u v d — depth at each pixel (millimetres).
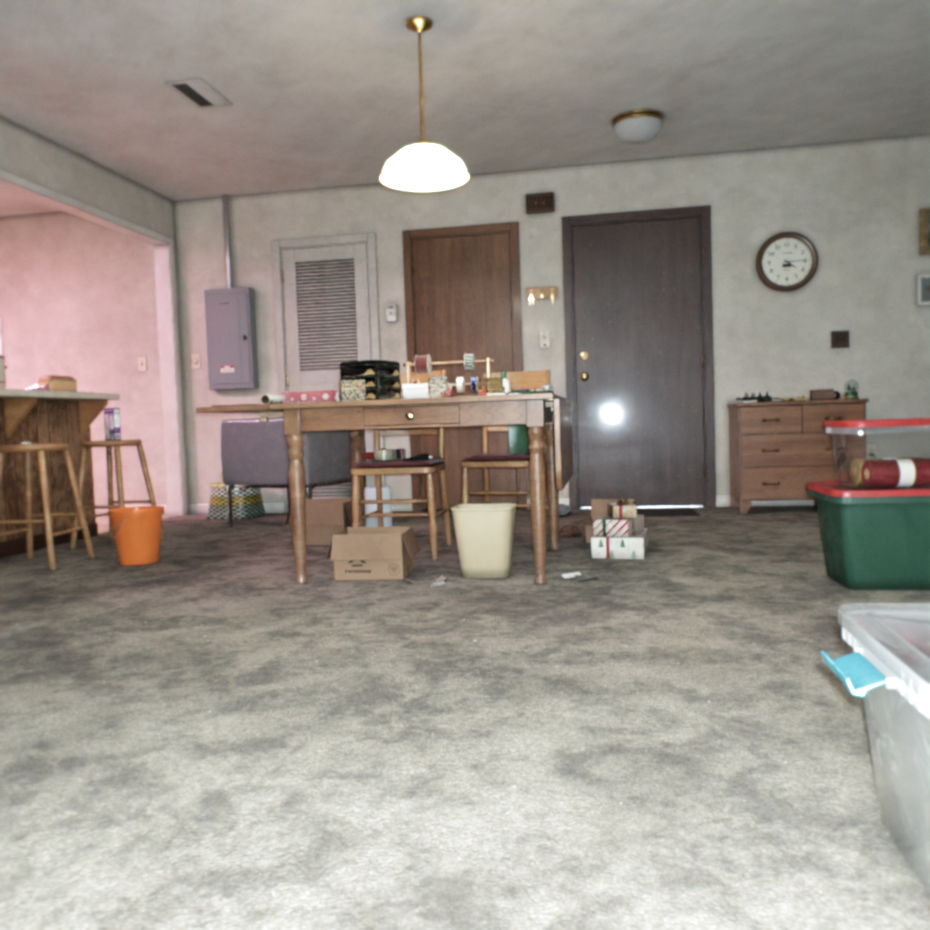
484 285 5842
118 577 3675
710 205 5525
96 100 4289
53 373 6498
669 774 1473
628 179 5622
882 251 5361
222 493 5847
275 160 5349
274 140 4976
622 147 5324
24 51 3715
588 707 1828
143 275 6310
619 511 3794
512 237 5774
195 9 3396
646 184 5603
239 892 1145
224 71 3993
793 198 5439
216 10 3410
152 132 4774
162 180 5694
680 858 1194
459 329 5893
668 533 4454
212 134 4840
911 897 1080
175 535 5085
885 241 5354
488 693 1944
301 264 6080
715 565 3475
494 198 5794
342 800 1413
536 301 5783
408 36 3696
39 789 1498
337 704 1904
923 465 2908
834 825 1273
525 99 4470
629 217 5623
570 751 1591
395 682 2051
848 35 3834
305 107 4478
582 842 1249
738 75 4247
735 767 1493
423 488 6009
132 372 6374
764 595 2876
